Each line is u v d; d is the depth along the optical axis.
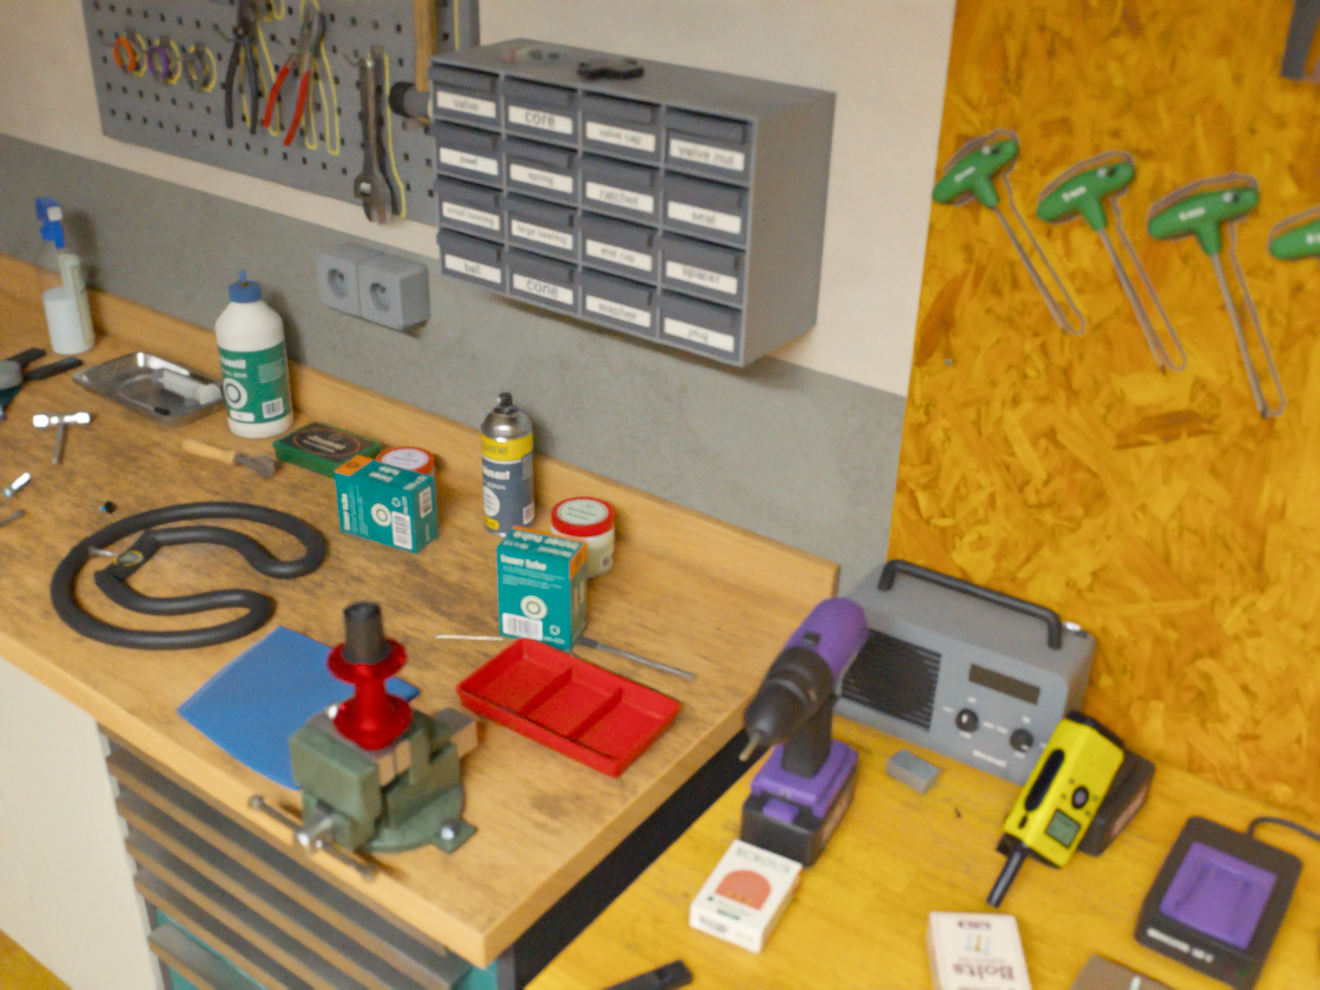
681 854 1.231
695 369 1.527
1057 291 1.237
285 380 1.880
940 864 1.228
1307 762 1.268
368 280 1.718
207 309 2.042
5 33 2.082
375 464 1.652
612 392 1.616
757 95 1.268
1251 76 1.069
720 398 1.522
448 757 1.227
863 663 1.371
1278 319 1.130
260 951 1.477
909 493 1.419
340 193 1.740
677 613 1.538
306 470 1.812
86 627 1.448
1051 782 1.182
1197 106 1.103
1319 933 1.162
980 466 1.356
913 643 1.345
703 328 1.313
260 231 1.894
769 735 1.087
